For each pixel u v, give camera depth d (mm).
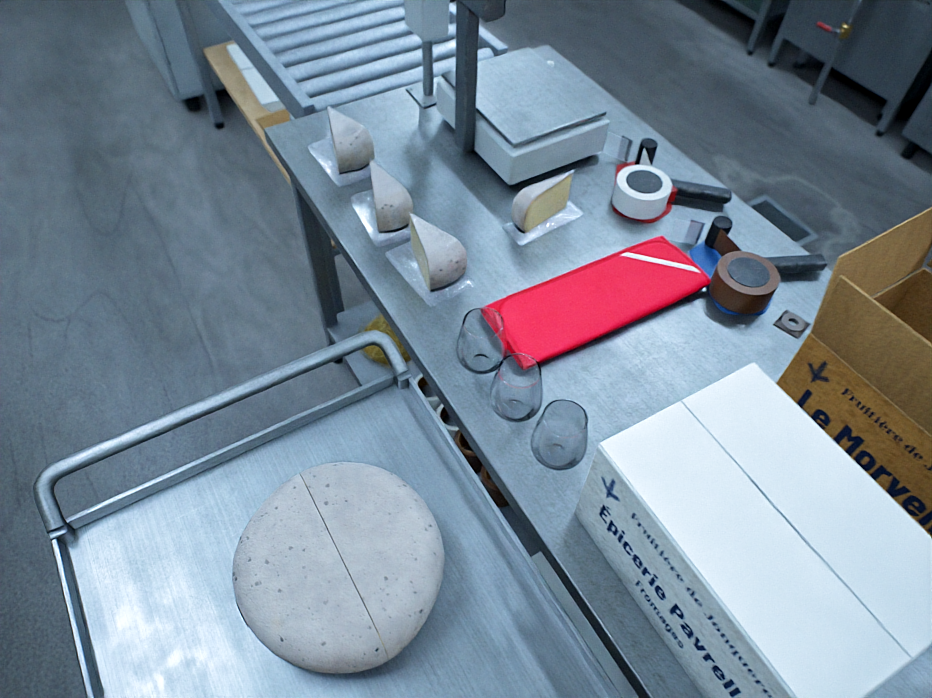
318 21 1933
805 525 776
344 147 1401
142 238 2585
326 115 1600
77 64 3316
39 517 1896
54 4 3674
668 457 825
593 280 1245
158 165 2855
